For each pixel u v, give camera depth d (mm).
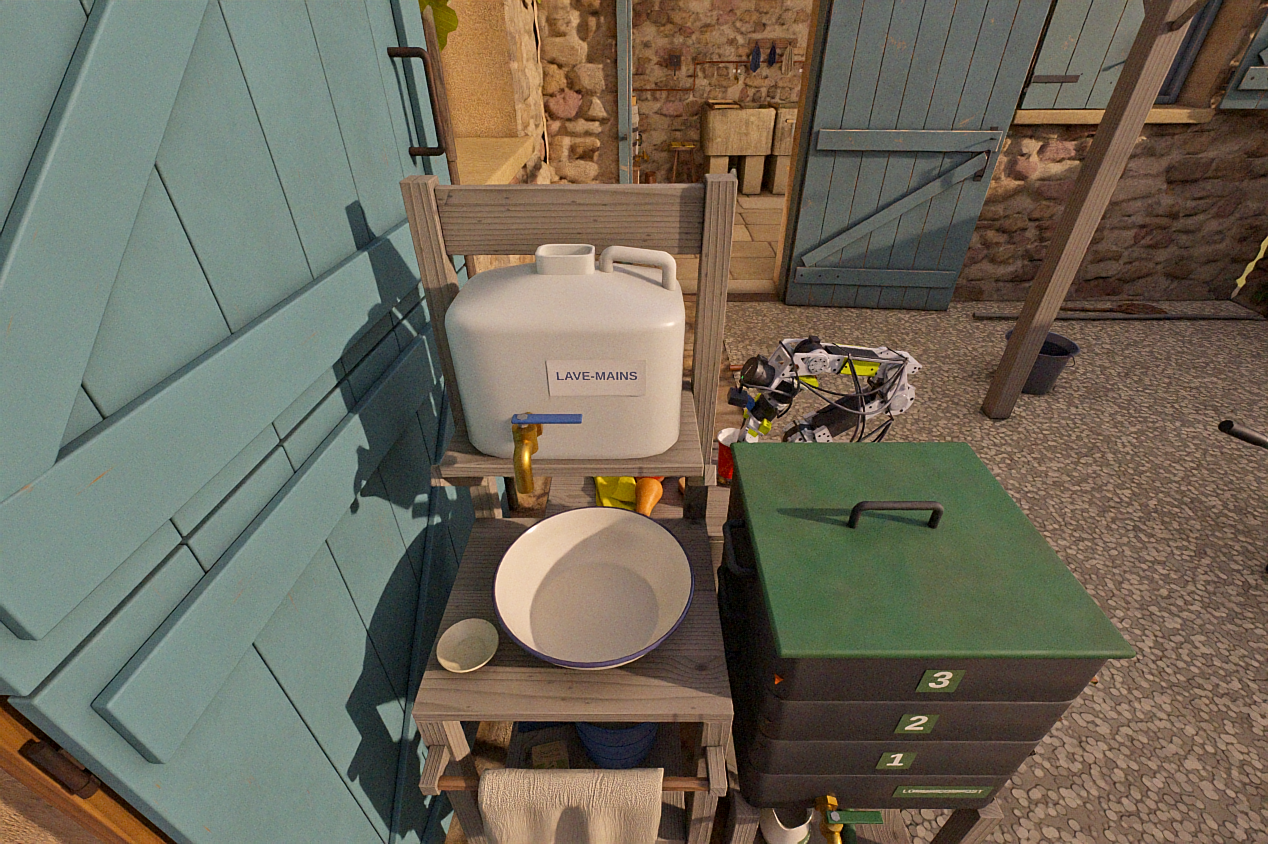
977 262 3611
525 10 2646
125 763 487
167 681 506
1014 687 722
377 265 836
